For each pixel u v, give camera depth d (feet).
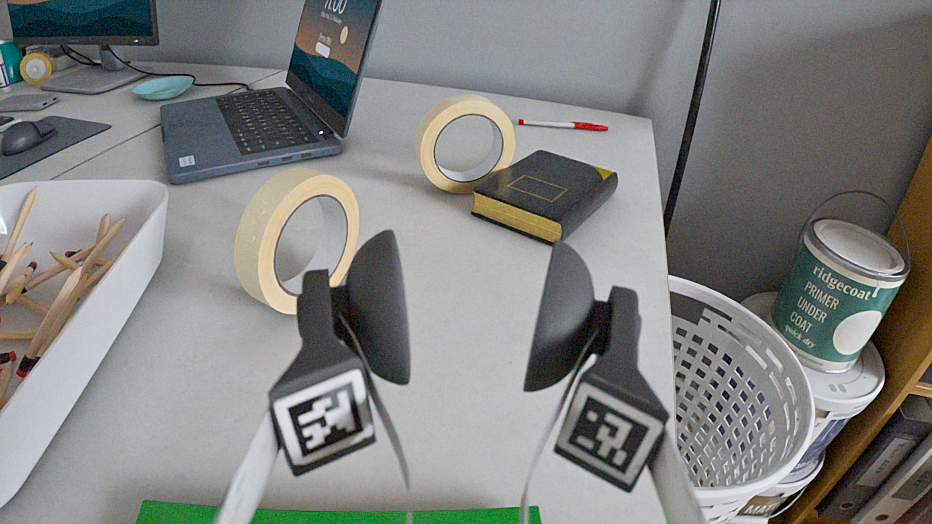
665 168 3.112
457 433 1.024
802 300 2.425
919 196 2.458
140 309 1.272
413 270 1.498
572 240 1.687
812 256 2.349
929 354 2.148
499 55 3.060
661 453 0.312
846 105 2.557
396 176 2.028
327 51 2.354
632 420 0.315
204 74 3.332
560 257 0.391
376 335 0.374
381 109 2.737
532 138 2.474
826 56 2.468
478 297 1.407
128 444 0.923
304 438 0.322
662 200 3.225
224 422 1.001
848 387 2.346
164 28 3.629
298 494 0.881
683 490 0.279
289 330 1.252
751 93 2.718
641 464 0.319
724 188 3.055
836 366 2.406
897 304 2.524
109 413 0.980
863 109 2.531
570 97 3.067
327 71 2.336
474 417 1.061
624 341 0.353
